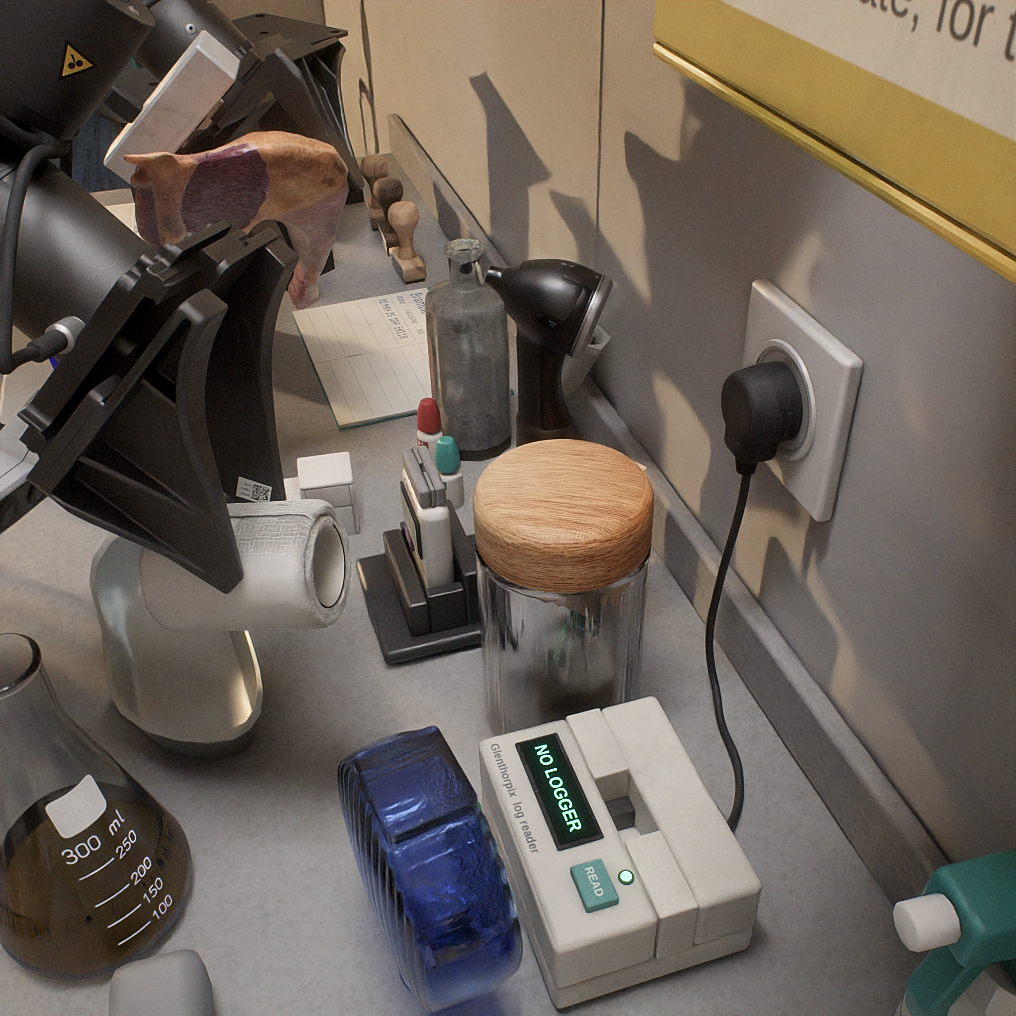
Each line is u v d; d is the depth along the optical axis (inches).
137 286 14.36
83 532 27.73
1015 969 11.76
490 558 18.62
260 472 18.21
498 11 31.46
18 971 18.19
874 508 17.58
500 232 36.25
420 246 41.33
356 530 27.26
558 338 22.44
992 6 6.09
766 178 18.73
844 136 7.70
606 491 18.49
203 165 21.29
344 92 63.07
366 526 27.60
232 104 23.96
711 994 17.53
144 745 22.04
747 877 16.93
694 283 22.41
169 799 20.94
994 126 6.26
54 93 14.43
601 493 18.44
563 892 16.82
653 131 22.82
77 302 15.02
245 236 17.02
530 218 32.62
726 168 20.05
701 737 21.79
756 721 22.08
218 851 19.97
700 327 22.57
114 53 14.56
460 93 37.56
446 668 23.52
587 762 18.86
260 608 16.92
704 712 22.31
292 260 17.02
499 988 17.72
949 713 16.72
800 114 8.19
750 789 20.74
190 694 23.02
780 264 18.87
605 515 18.00
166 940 18.57
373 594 24.82
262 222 25.97
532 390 23.99
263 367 17.58
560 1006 17.16
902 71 6.95
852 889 18.97
